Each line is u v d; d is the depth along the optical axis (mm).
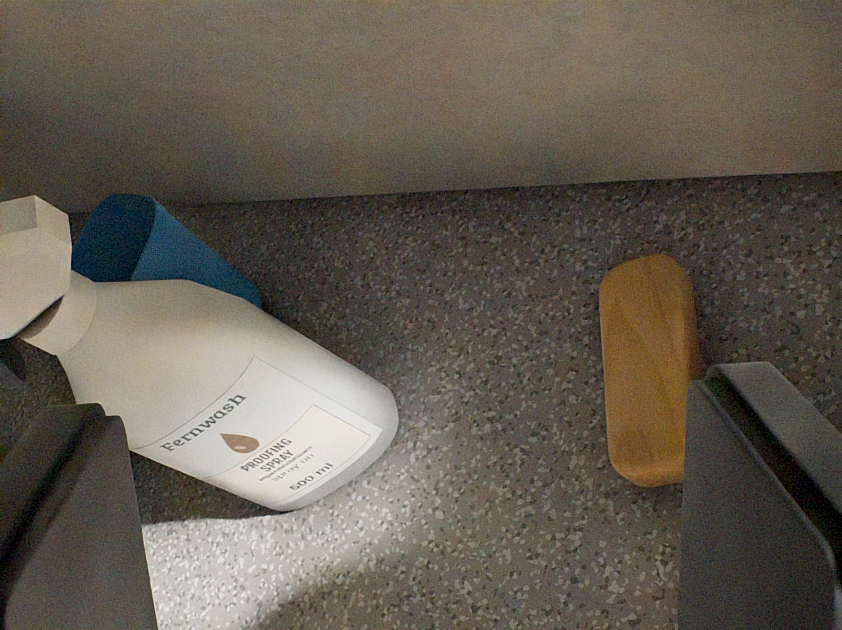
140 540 110
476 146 522
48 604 82
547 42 421
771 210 455
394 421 531
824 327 423
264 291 640
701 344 454
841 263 427
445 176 565
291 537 559
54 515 85
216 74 530
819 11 354
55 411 103
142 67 546
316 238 628
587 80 438
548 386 494
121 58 543
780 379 95
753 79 402
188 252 578
